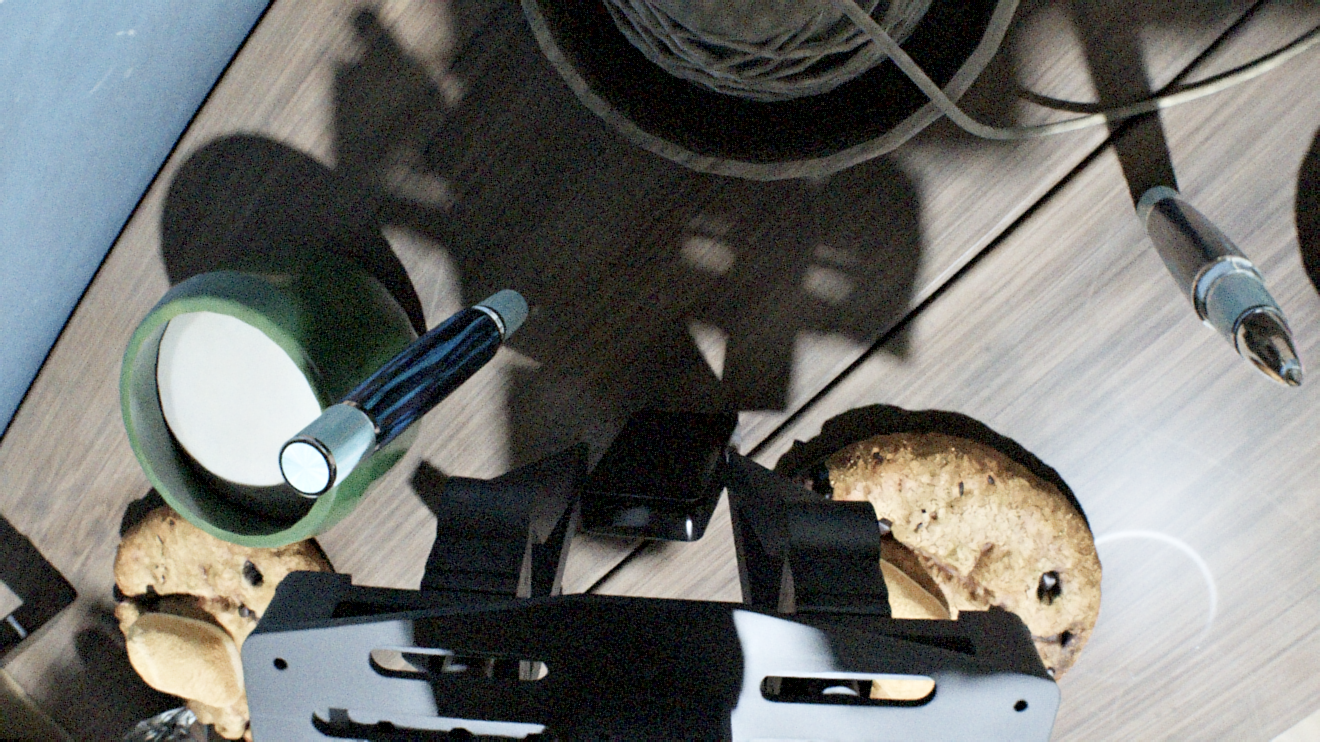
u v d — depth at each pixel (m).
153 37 0.285
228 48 0.329
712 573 0.345
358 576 0.382
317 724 0.202
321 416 0.216
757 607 0.192
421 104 0.316
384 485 0.365
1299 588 0.298
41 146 0.279
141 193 0.361
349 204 0.333
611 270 0.319
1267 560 0.298
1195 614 0.309
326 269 0.310
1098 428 0.299
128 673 0.434
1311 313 0.272
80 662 0.440
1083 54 0.267
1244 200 0.268
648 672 0.194
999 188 0.284
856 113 0.270
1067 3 0.264
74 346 0.381
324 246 0.340
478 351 0.267
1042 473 0.307
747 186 0.301
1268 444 0.287
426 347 0.251
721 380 0.322
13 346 0.365
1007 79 0.274
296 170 0.334
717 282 0.313
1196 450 0.293
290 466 0.209
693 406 0.327
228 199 0.344
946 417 0.309
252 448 0.316
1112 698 0.325
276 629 0.194
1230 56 0.257
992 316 0.296
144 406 0.312
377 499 0.368
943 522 0.299
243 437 0.316
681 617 0.190
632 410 0.333
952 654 0.194
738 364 0.319
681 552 0.345
